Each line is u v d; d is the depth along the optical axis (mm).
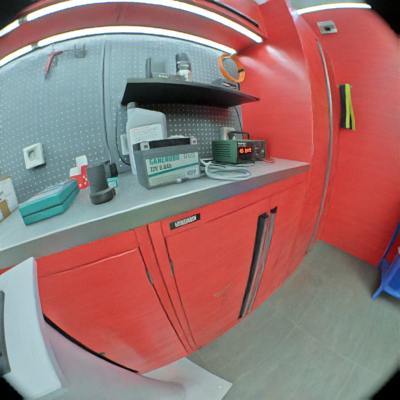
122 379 118
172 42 483
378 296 500
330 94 633
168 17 324
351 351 291
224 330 674
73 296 202
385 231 692
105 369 107
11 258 115
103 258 229
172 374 475
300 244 874
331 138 767
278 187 461
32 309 53
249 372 457
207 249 357
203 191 294
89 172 233
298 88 494
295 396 220
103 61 392
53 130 381
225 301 516
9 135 251
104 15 203
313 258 1187
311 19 470
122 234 234
